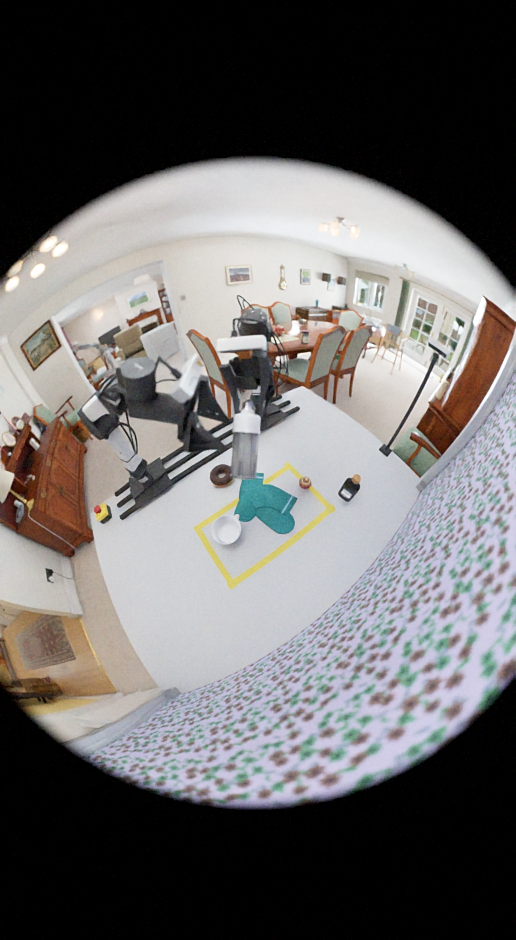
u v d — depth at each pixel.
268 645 0.463
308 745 0.051
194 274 1.732
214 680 0.394
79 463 1.805
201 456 0.863
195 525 0.695
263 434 0.903
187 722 0.158
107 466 1.895
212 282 2.010
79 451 1.910
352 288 3.008
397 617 0.197
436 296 1.319
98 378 2.566
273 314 2.018
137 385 0.230
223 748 0.070
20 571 0.557
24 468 0.998
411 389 2.373
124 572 0.601
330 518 0.669
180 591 0.569
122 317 3.729
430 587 0.182
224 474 0.802
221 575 0.596
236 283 2.202
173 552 0.644
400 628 0.167
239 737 0.095
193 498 0.754
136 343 3.170
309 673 0.221
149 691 0.586
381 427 1.882
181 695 0.334
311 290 2.931
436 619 0.117
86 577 1.217
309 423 0.925
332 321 3.505
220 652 0.454
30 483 0.916
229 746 0.075
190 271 1.650
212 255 1.532
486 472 0.191
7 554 0.480
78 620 0.969
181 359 3.260
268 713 0.146
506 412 0.138
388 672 0.105
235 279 2.120
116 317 3.740
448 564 0.178
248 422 0.372
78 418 1.870
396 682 0.081
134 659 0.867
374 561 0.560
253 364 0.329
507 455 0.121
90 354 4.071
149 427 2.154
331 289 3.045
